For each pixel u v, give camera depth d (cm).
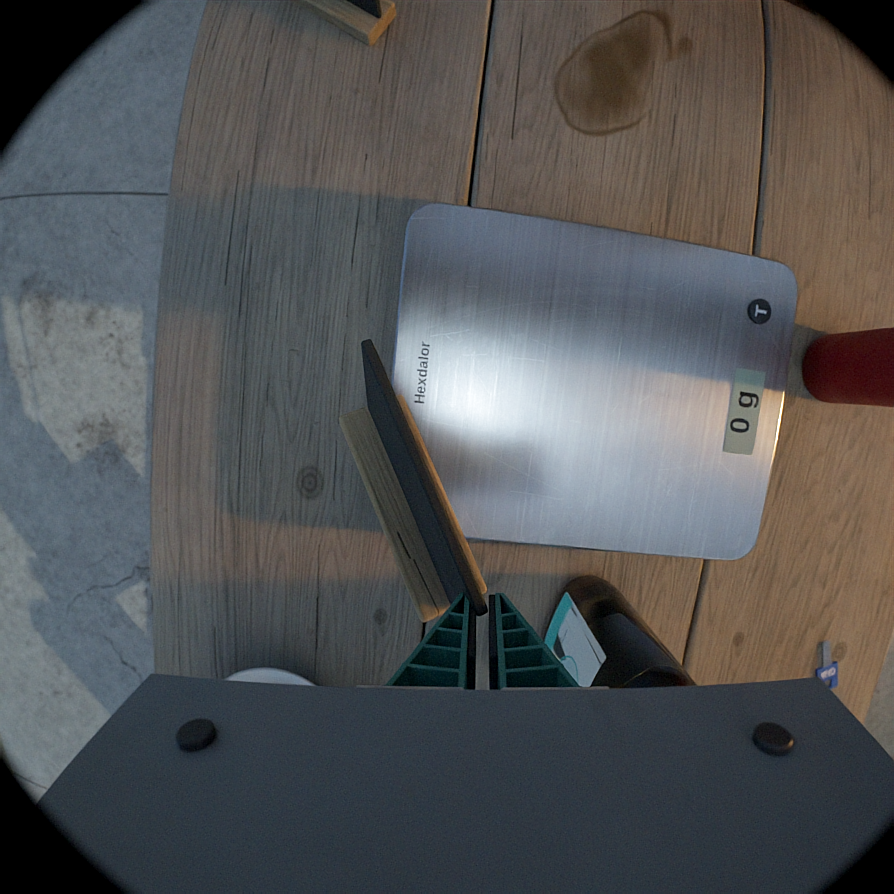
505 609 15.2
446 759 6.9
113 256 114.5
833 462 37.6
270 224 32.8
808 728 7.1
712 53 32.7
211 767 6.6
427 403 32.2
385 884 5.1
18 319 114.7
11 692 128.7
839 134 34.0
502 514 33.5
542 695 8.3
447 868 5.3
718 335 32.6
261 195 32.5
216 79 31.1
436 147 32.7
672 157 33.7
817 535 38.4
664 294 32.1
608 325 32.1
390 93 32.0
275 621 36.7
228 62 30.9
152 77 108.5
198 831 5.5
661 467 33.7
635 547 34.4
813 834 5.3
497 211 30.8
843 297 35.8
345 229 33.2
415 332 31.5
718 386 33.1
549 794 6.3
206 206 32.3
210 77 31.0
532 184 33.5
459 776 6.6
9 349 115.6
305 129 32.0
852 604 39.6
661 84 32.9
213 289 33.2
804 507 38.0
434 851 5.5
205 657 36.8
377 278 33.7
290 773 6.6
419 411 32.2
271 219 32.8
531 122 32.8
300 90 31.6
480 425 32.6
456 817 6.0
